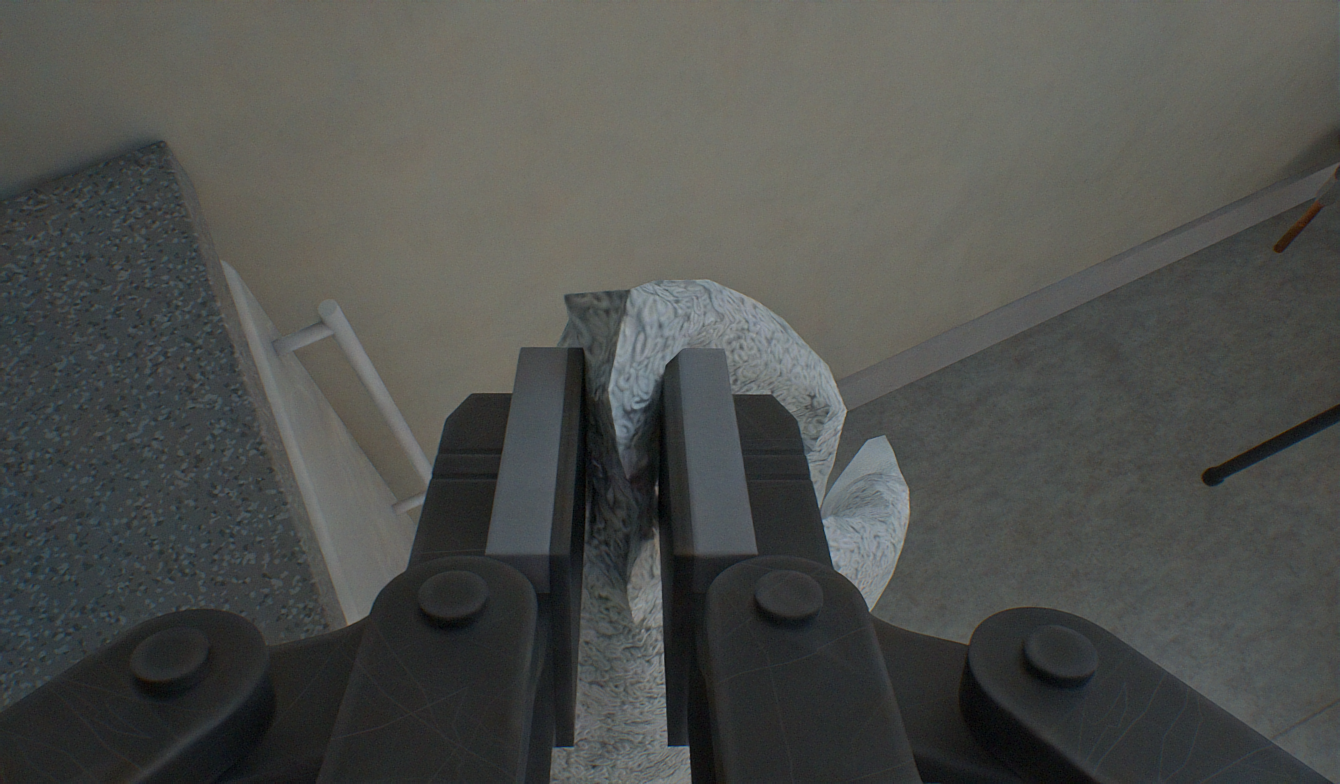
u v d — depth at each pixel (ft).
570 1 2.090
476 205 2.496
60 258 1.784
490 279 2.779
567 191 2.608
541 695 0.273
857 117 2.910
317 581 1.564
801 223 3.275
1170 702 0.243
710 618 0.263
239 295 2.014
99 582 1.550
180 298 1.748
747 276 3.412
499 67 2.155
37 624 1.525
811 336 4.062
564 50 2.196
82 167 1.898
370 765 0.223
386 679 0.243
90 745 0.225
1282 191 5.033
